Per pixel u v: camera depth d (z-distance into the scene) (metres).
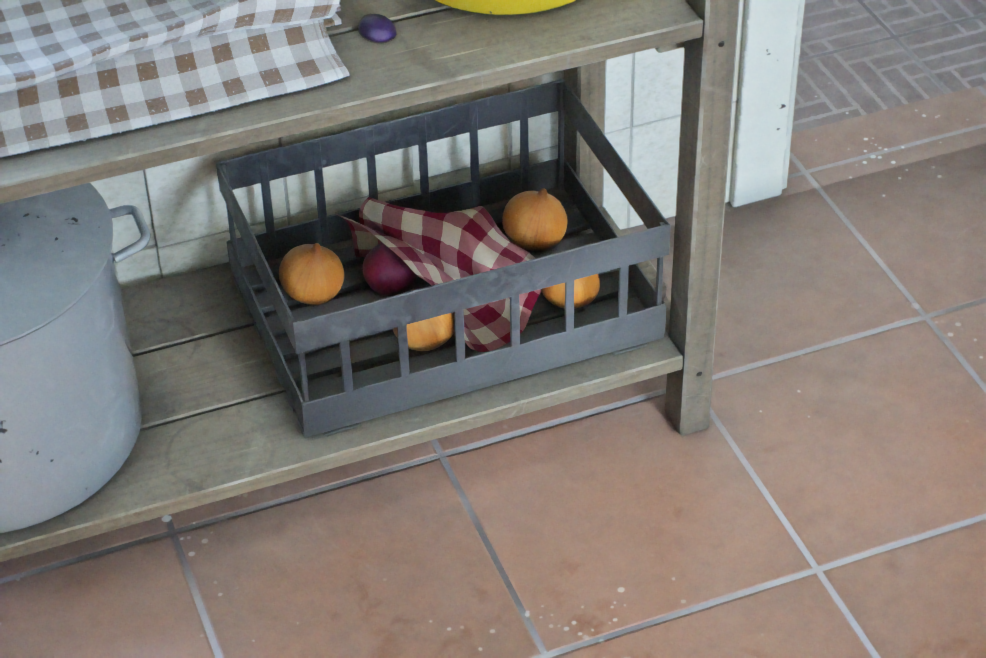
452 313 2.135
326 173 2.272
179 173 2.199
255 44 1.825
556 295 2.171
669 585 2.077
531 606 2.059
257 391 2.128
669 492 2.174
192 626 2.048
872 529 2.129
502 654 2.014
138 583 2.091
